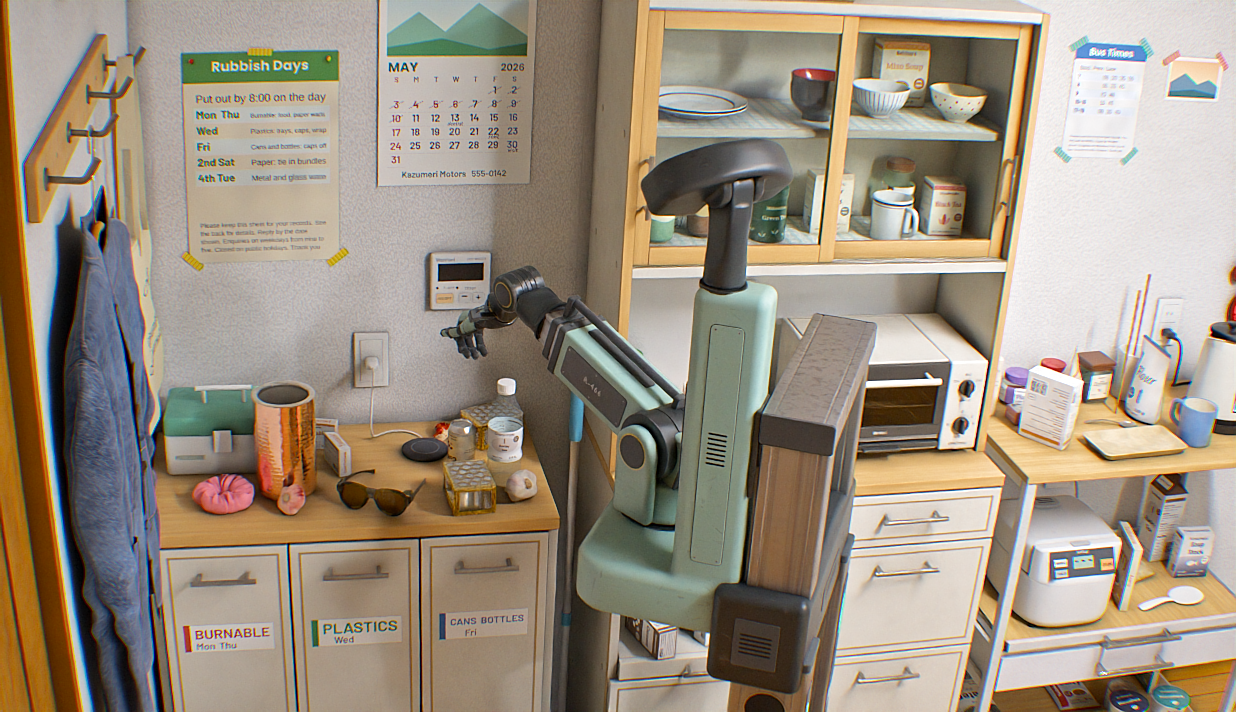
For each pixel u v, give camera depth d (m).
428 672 2.842
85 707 1.849
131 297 2.056
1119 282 3.335
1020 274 3.270
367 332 3.006
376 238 2.929
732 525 2.194
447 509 2.765
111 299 1.826
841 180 2.750
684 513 2.212
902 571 2.968
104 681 1.885
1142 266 3.331
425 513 2.746
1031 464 3.015
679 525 2.224
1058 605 3.164
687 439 2.166
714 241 2.067
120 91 1.995
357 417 3.077
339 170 2.856
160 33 2.674
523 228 2.985
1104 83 3.118
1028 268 3.268
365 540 2.702
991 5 2.725
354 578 2.682
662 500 2.378
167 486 2.776
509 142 2.901
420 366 3.060
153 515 2.187
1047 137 3.144
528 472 2.813
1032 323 3.329
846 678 3.094
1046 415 3.082
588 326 2.505
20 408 1.561
